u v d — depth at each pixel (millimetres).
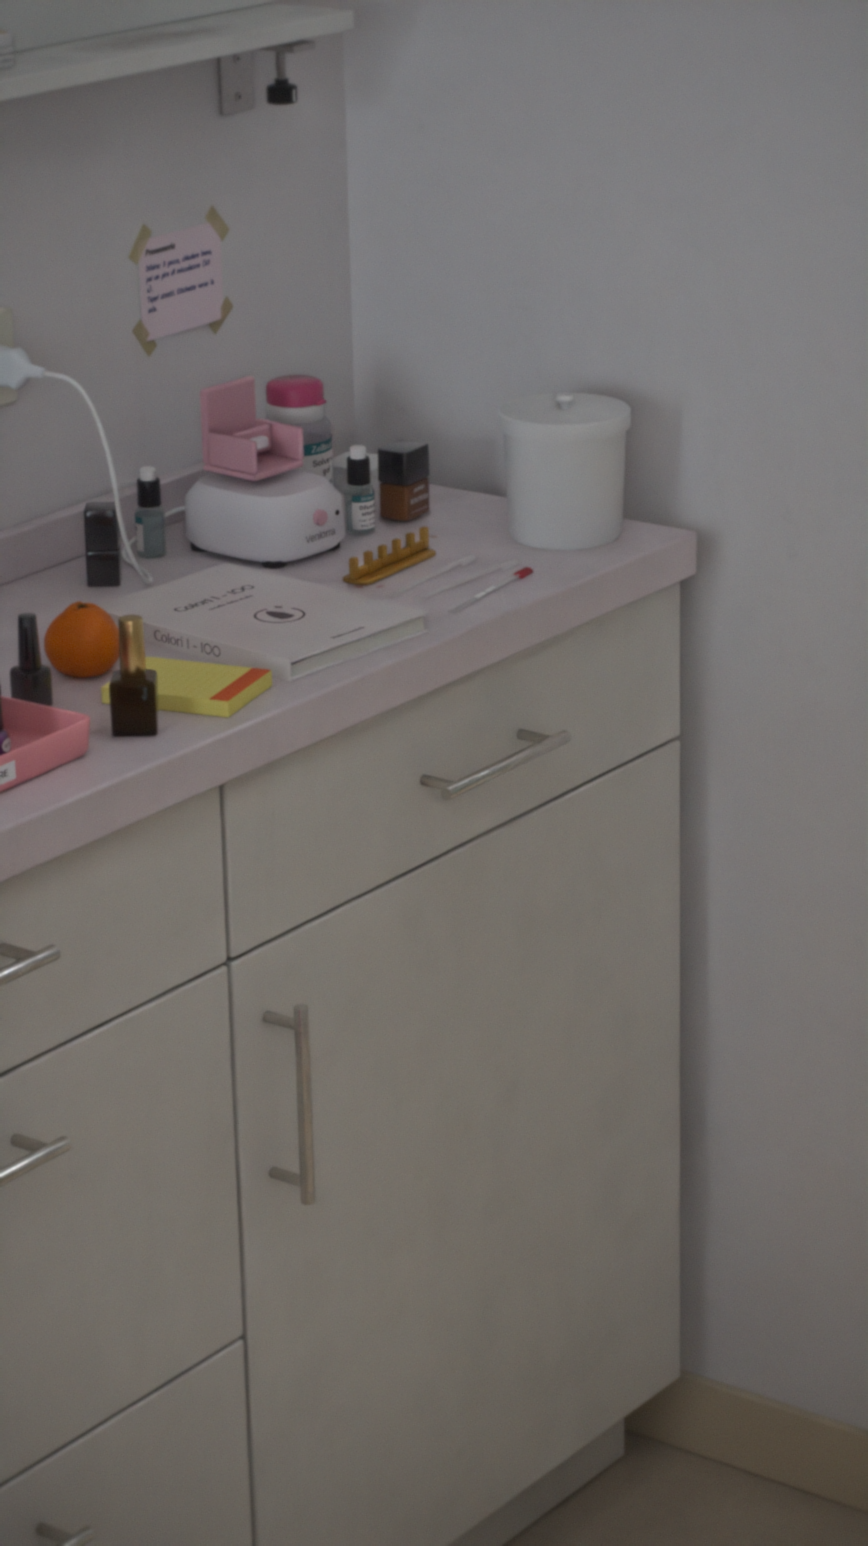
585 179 3168
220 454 3080
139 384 3149
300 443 3096
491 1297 3132
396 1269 3011
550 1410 3242
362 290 3347
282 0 3205
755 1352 3421
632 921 3200
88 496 3124
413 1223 3018
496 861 3017
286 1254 2886
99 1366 2725
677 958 3271
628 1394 3344
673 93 3090
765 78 3033
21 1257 2631
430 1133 3013
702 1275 3433
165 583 2975
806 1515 3381
